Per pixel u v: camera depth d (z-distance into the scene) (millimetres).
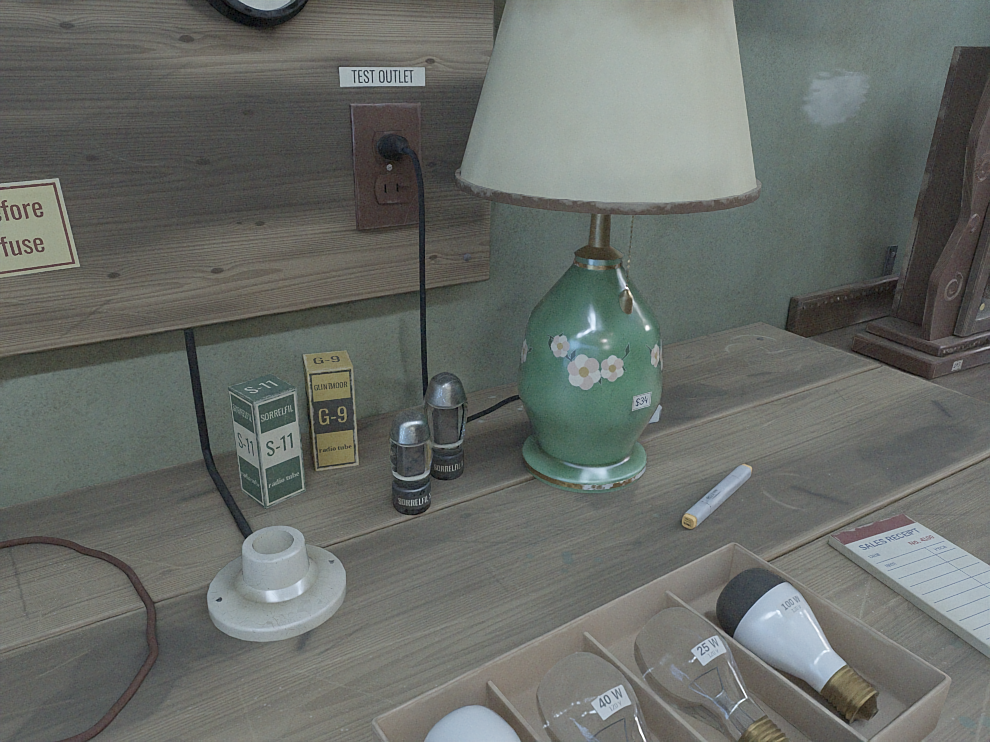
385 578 585
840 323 1239
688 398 895
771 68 989
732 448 785
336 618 544
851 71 1075
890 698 481
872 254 1259
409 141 727
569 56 530
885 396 910
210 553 611
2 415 646
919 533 637
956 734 461
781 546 632
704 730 455
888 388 932
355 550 616
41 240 598
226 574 567
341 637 527
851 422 845
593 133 532
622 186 533
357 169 709
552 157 542
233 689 483
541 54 542
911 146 1213
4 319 603
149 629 524
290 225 699
